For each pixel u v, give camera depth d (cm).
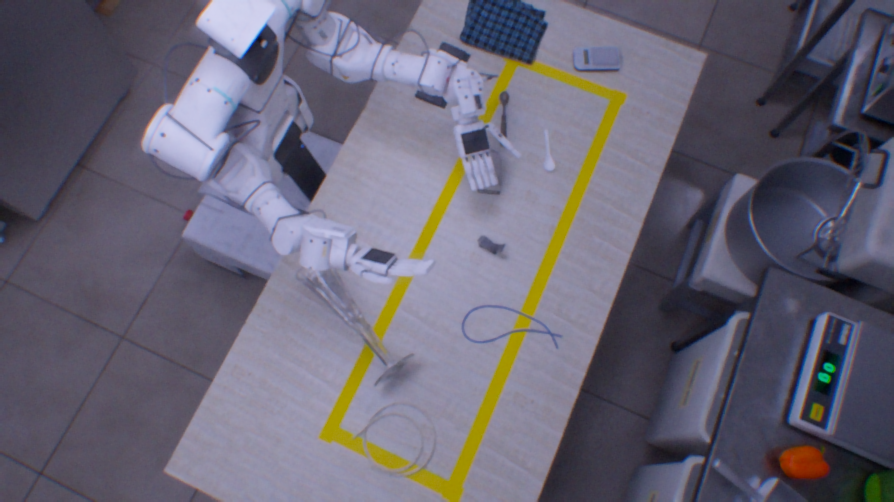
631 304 256.7
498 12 209.9
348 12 298.6
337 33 173.0
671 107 202.9
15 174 233.1
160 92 286.0
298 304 183.9
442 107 202.5
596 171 196.3
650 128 200.7
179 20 297.4
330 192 194.3
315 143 236.2
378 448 172.0
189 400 245.6
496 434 173.1
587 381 247.6
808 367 156.8
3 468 238.3
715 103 283.9
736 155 276.3
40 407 244.9
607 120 201.5
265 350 180.0
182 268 261.5
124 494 235.5
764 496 147.6
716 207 231.1
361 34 176.6
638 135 200.0
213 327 254.1
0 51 207.7
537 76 206.4
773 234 213.7
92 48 243.2
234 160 162.4
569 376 177.7
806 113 282.4
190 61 290.8
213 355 250.8
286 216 154.9
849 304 166.6
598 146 198.8
